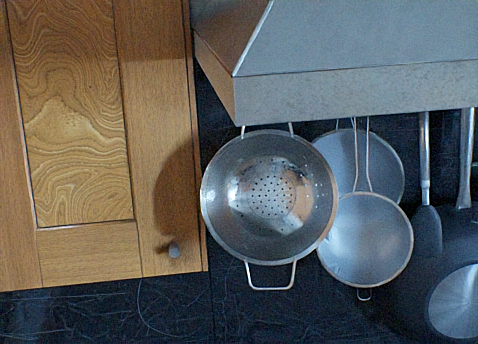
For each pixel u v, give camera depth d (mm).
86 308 1393
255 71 762
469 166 1334
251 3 896
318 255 1292
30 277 1362
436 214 1313
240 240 1298
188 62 1295
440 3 805
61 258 1360
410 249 1256
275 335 1461
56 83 1281
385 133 1377
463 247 1325
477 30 798
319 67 770
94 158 1325
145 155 1328
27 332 1390
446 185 1422
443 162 1408
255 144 1290
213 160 1259
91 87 1290
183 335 1435
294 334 1466
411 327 1395
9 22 1243
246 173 1329
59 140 1308
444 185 1422
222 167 1291
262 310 1443
